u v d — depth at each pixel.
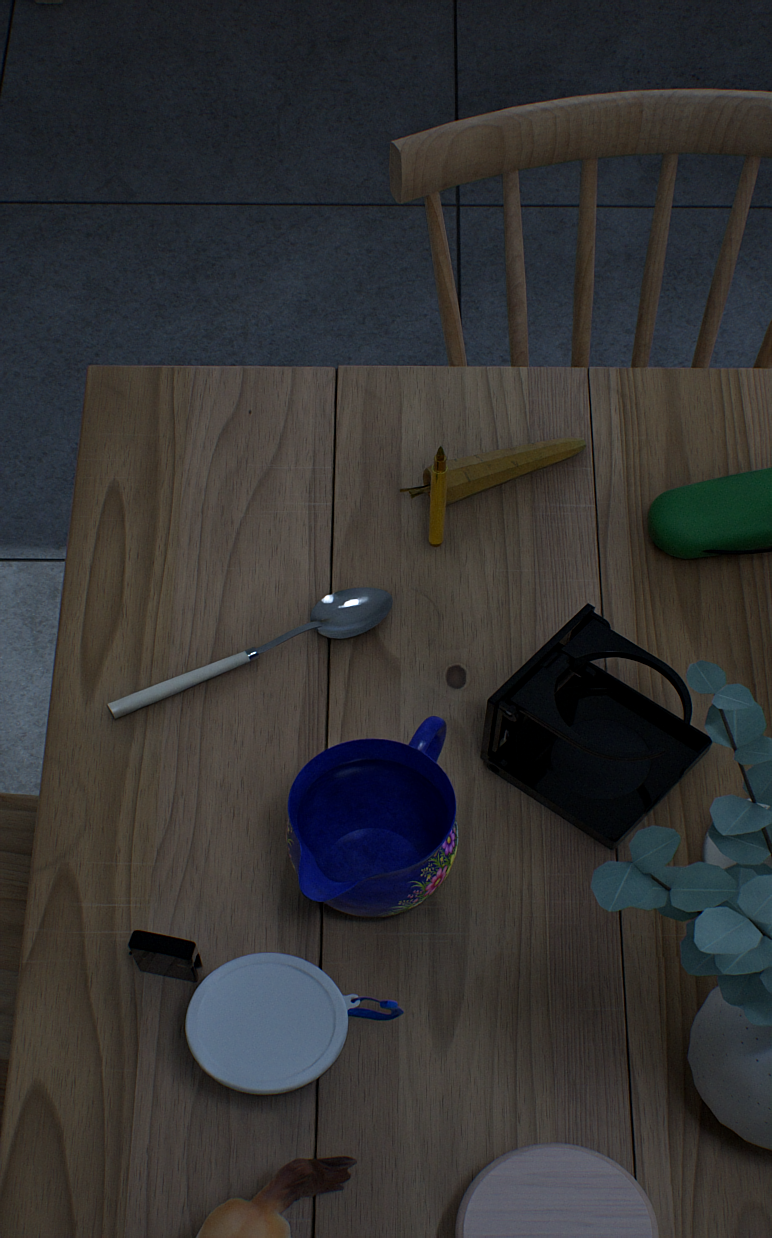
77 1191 1.088
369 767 1.154
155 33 2.611
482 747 1.211
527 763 1.228
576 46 2.602
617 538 1.319
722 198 2.461
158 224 2.433
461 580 1.301
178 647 1.272
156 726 1.242
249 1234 0.960
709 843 1.191
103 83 2.561
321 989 1.057
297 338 2.338
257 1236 0.960
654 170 2.485
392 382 1.388
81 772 1.224
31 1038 1.134
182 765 1.227
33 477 2.230
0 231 2.425
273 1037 1.043
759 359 1.704
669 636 1.279
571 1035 1.137
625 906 0.759
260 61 2.584
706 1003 1.062
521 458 1.326
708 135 1.500
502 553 1.312
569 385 1.387
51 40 2.603
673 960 1.161
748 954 0.749
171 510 1.329
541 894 1.183
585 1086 1.121
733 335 2.344
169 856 1.195
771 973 0.821
